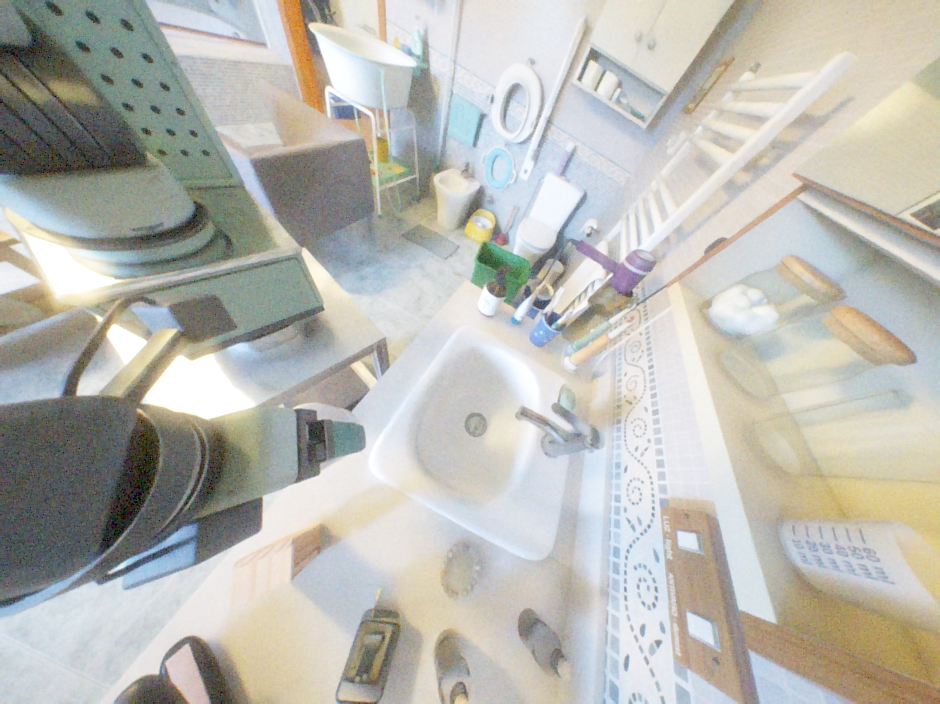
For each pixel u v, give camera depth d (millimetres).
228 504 104
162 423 90
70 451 66
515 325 675
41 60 188
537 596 363
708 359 259
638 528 349
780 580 141
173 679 221
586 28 1365
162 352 107
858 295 260
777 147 507
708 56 1274
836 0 593
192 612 254
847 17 523
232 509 120
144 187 266
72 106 204
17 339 894
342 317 596
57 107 199
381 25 1697
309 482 343
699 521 269
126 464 79
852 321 183
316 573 299
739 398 237
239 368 462
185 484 90
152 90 293
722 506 172
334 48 1265
